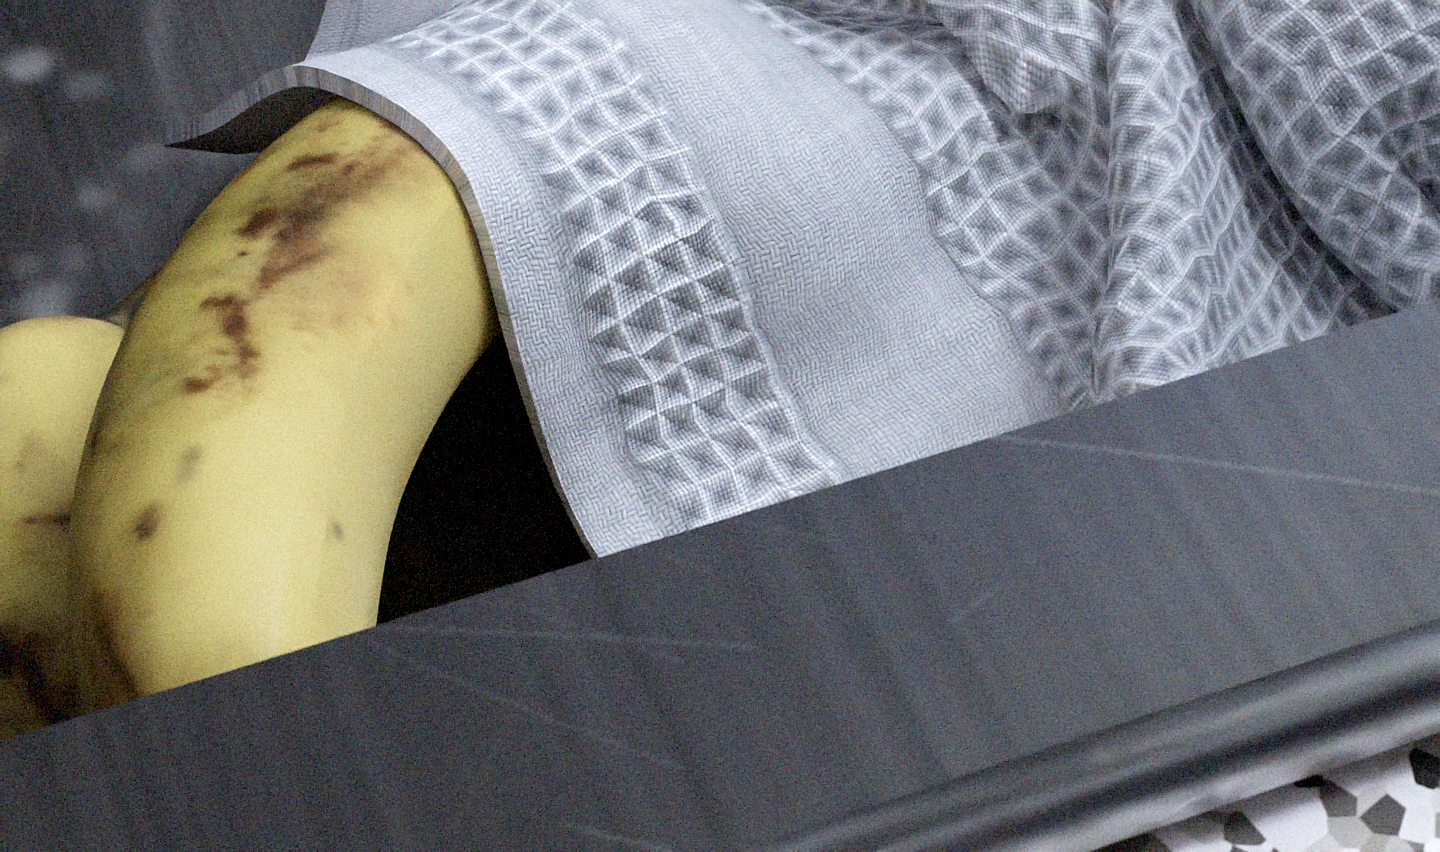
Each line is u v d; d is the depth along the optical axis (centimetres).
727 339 43.7
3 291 48.2
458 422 46.4
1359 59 43.5
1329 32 43.7
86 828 18.0
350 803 18.1
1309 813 18.3
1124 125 43.3
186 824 18.1
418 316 40.0
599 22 43.8
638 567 19.2
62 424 42.4
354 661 18.8
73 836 18.0
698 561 19.2
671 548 19.3
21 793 18.2
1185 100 43.9
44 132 50.4
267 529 34.9
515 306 41.9
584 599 19.0
